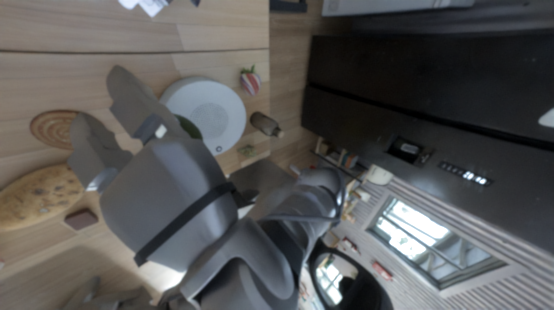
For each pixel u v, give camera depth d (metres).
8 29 0.177
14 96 0.196
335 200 0.212
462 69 0.878
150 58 0.239
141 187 0.111
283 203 0.199
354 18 1.708
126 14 0.210
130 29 0.217
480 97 0.870
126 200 0.113
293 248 0.145
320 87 1.593
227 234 0.110
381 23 1.565
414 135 1.123
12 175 0.223
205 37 0.266
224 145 0.339
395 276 2.577
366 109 1.294
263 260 0.107
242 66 0.324
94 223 0.288
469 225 1.658
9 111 0.199
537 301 1.555
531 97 0.779
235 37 0.292
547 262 1.420
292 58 1.477
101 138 0.145
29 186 0.209
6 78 0.188
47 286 1.202
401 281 2.528
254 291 0.094
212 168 0.121
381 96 1.183
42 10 0.181
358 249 2.975
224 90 0.283
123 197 0.114
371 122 1.302
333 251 0.341
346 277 0.348
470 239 1.687
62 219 0.274
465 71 0.873
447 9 1.170
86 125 0.148
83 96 0.221
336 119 1.536
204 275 0.096
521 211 0.927
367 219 2.549
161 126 0.134
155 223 0.109
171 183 0.107
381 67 1.122
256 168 0.508
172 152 0.110
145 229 0.111
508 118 0.837
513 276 1.594
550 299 1.501
